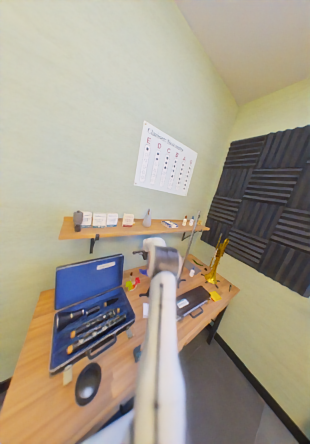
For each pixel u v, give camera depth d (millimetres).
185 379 963
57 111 522
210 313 785
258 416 865
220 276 1207
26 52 435
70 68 506
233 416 842
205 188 1314
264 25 651
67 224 625
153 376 212
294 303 845
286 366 863
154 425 178
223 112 1107
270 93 1008
